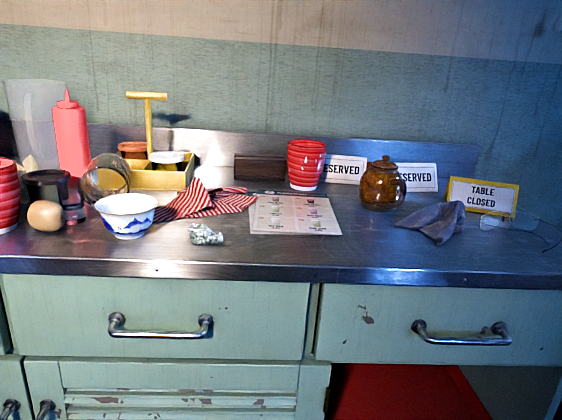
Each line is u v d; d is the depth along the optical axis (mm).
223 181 883
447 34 926
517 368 798
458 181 811
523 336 626
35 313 567
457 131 1012
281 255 569
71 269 531
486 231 706
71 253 534
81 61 909
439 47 936
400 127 1001
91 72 919
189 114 964
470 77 965
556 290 597
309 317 615
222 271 543
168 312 578
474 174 1057
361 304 589
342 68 943
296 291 575
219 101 957
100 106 948
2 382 609
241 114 970
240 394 648
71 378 613
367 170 761
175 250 562
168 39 901
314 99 966
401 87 965
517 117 1006
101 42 897
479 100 986
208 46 911
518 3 909
